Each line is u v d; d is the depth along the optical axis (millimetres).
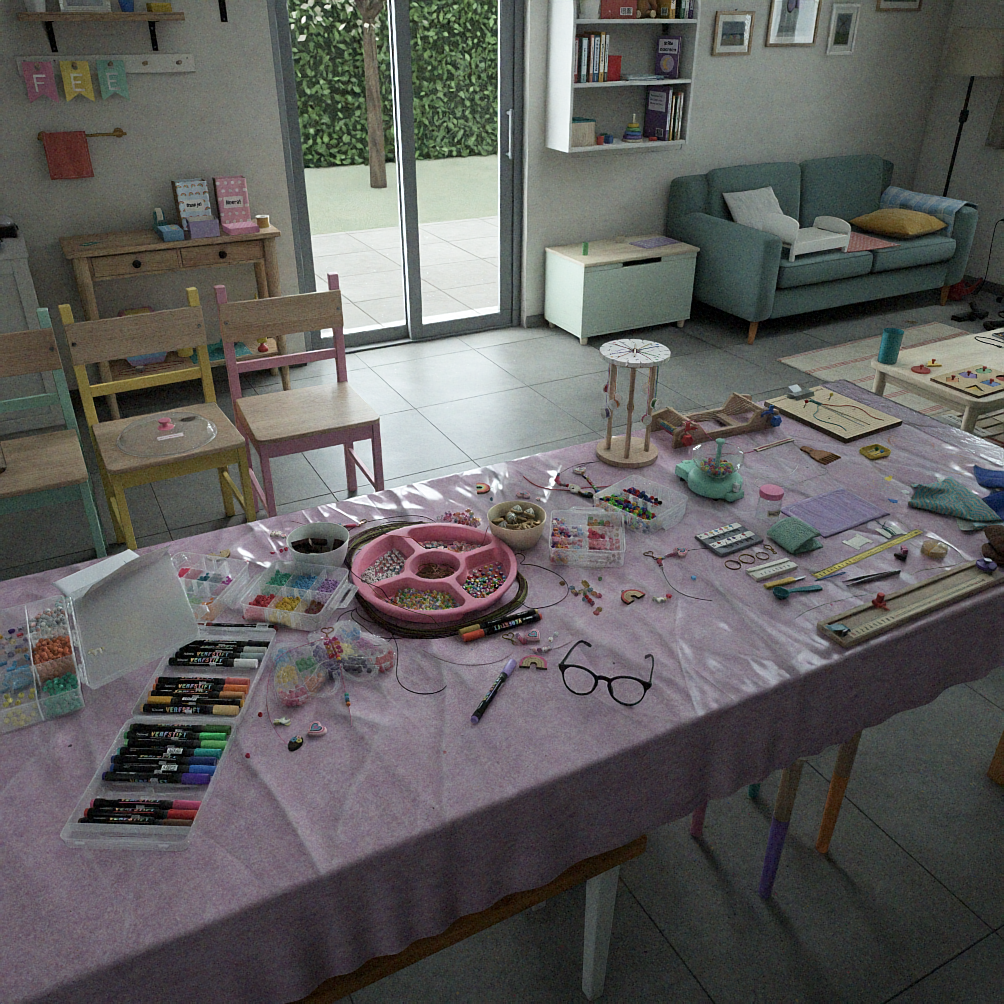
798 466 1966
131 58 3641
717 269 4915
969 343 3566
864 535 1712
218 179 3982
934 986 1704
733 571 1601
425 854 1112
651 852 1970
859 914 1838
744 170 5109
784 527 1683
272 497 2872
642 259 5279
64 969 937
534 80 4519
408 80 4293
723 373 4529
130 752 1192
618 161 4957
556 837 1223
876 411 2199
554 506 1804
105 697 1303
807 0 5073
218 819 1110
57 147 3615
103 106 3683
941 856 1964
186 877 1036
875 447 2029
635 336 5026
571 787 1198
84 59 3567
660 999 1679
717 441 1813
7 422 3665
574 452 2022
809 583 1569
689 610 1497
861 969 1733
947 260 5384
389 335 4888
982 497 1846
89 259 3642
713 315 5372
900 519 1766
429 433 3880
